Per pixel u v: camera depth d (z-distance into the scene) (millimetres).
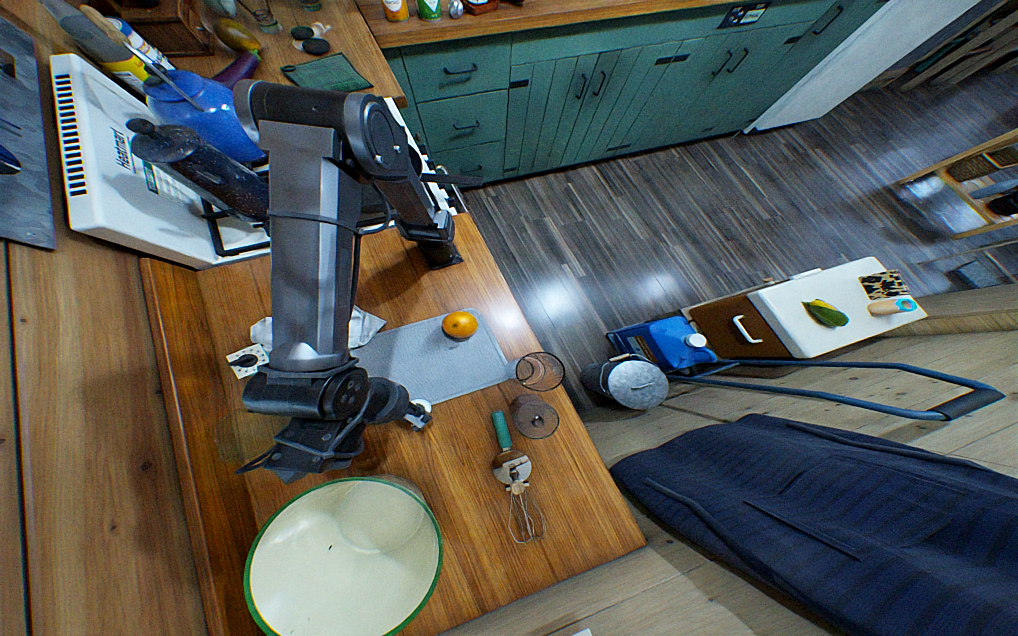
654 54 1122
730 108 1604
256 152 587
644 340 1196
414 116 1081
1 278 327
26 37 467
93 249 428
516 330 565
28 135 406
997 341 829
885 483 382
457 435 503
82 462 320
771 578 320
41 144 417
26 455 288
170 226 502
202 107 498
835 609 274
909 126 2103
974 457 458
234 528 416
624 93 1272
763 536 366
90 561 294
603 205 1734
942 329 1002
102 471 332
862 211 1843
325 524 437
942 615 240
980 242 1828
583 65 1079
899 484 373
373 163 195
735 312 1093
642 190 1785
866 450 472
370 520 456
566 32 943
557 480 492
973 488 337
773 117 1764
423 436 499
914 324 1060
